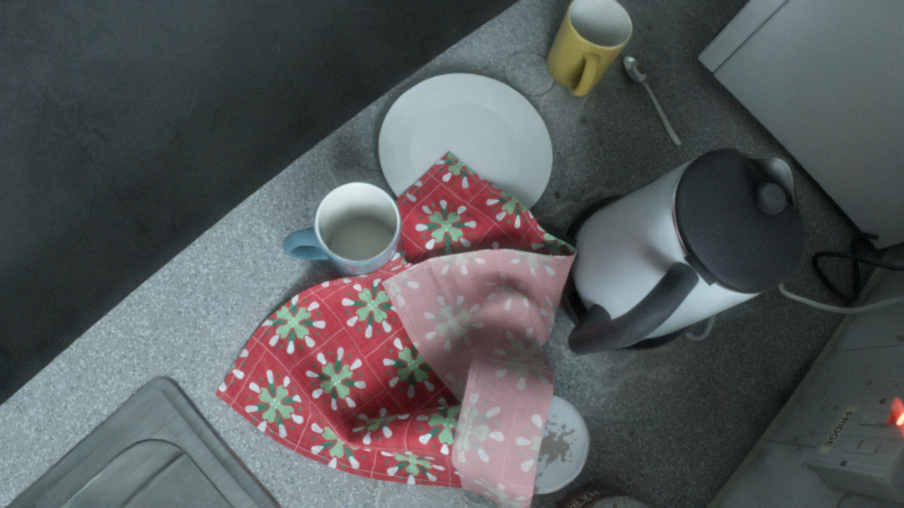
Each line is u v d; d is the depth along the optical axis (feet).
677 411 1.800
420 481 1.639
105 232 4.609
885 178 1.780
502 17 2.119
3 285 4.370
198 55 5.154
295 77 5.209
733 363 1.868
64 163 4.717
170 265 1.722
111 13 5.169
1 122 4.737
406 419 1.526
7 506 1.465
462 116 1.952
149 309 1.678
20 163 4.662
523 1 2.154
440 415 1.490
